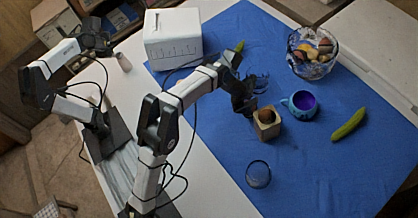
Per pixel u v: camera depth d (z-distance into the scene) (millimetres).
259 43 1099
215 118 960
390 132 777
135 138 992
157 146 567
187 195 837
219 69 675
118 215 810
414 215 1119
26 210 1892
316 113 880
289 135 863
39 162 2117
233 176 836
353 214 685
